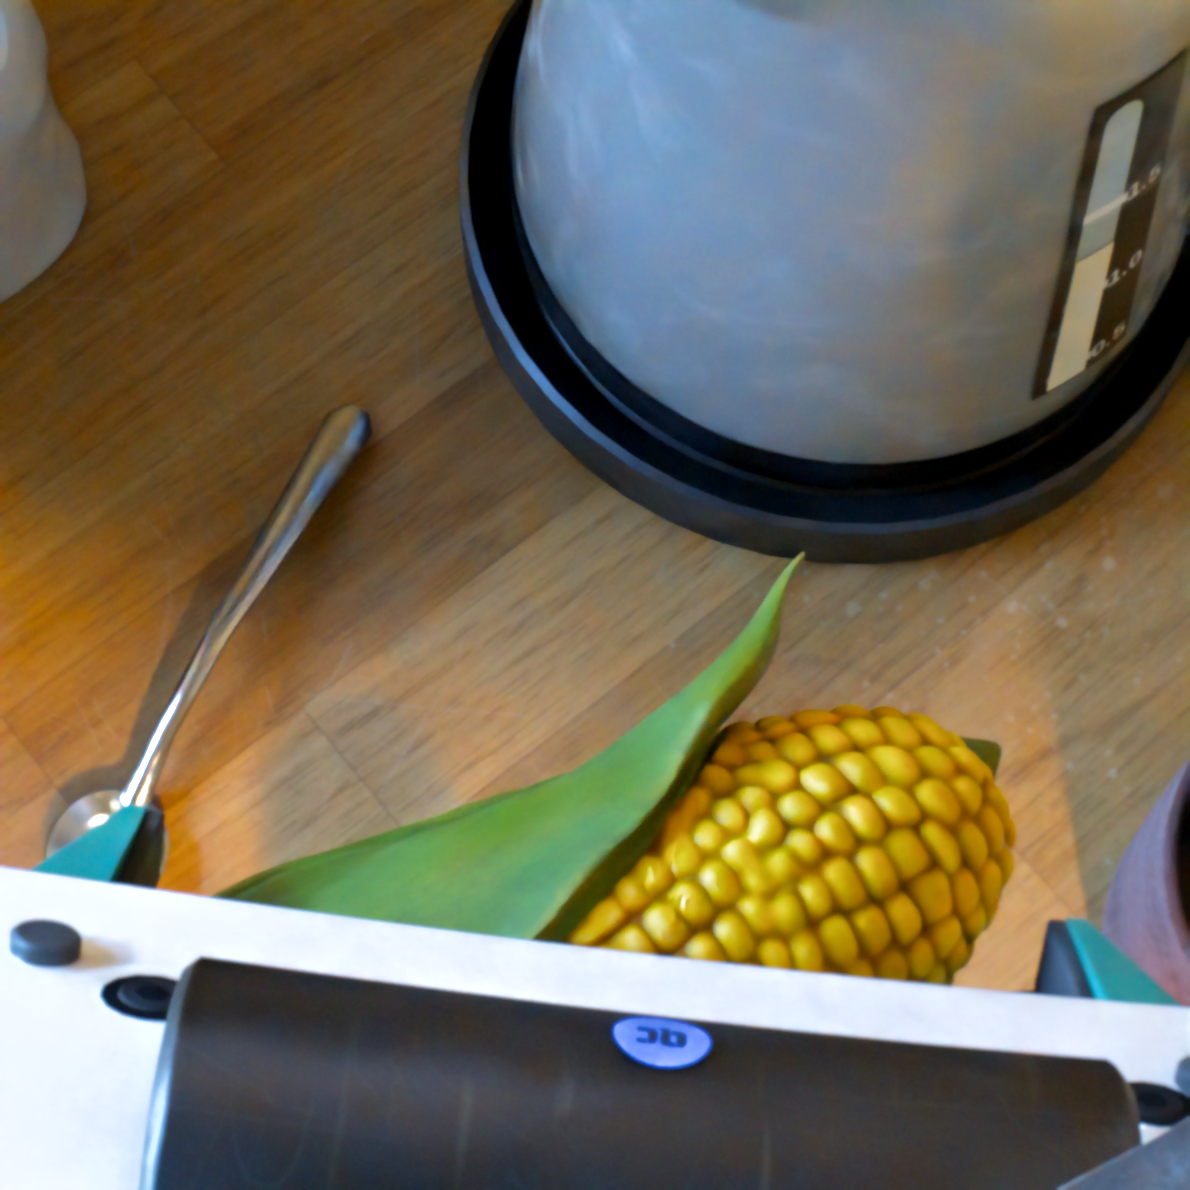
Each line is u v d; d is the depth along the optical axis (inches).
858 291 20.90
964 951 11.34
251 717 23.83
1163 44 18.94
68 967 8.56
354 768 23.64
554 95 22.02
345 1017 7.41
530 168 23.38
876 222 20.05
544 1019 7.54
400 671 24.01
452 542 24.51
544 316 24.82
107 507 24.65
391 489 24.72
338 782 23.59
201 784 23.58
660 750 11.21
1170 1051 8.88
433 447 24.88
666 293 22.02
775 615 11.54
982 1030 8.93
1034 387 22.66
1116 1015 9.14
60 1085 7.77
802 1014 8.92
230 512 24.63
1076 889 23.15
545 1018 7.54
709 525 24.15
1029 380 22.57
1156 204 21.36
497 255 24.81
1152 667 23.98
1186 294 24.63
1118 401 24.24
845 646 24.09
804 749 11.34
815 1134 7.22
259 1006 7.41
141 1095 7.78
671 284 21.86
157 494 24.70
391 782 23.59
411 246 25.72
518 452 24.86
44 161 24.69
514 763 23.66
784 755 11.33
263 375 25.18
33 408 25.05
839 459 23.35
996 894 11.43
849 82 18.65
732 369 22.43
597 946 10.69
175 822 23.44
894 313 21.13
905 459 23.36
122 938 8.84
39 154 24.51
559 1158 7.13
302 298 25.50
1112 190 20.32
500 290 24.59
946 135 19.03
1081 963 10.96
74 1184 7.21
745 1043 7.52
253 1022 7.35
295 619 24.21
